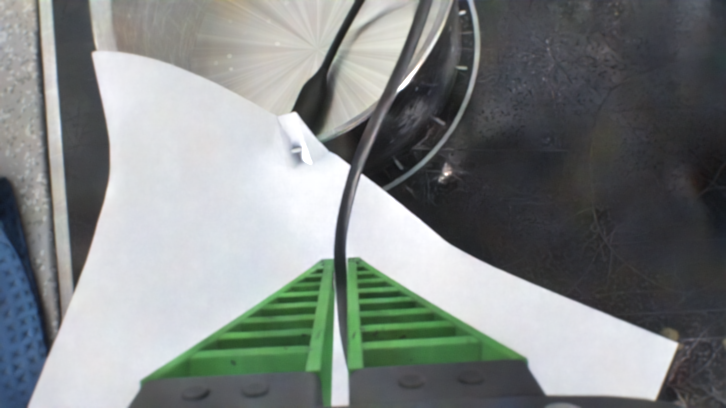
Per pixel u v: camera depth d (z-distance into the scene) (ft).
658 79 0.781
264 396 0.301
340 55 0.876
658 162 0.763
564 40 0.819
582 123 0.794
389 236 0.712
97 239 0.628
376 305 0.459
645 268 0.745
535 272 0.776
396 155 0.814
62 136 0.989
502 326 0.771
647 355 0.724
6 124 1.030
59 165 0.983
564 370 0.745
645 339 0.728
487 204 0.806
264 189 0.639
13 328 0.937
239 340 0.393
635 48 0.795
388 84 0.594
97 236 0.631
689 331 0.721
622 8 0.808
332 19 0.890
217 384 0.317
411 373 0.313
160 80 0.674
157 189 0.624
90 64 1.001
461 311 0.777
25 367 0.919
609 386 0.730
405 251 0.734
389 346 0.362
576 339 0.748
